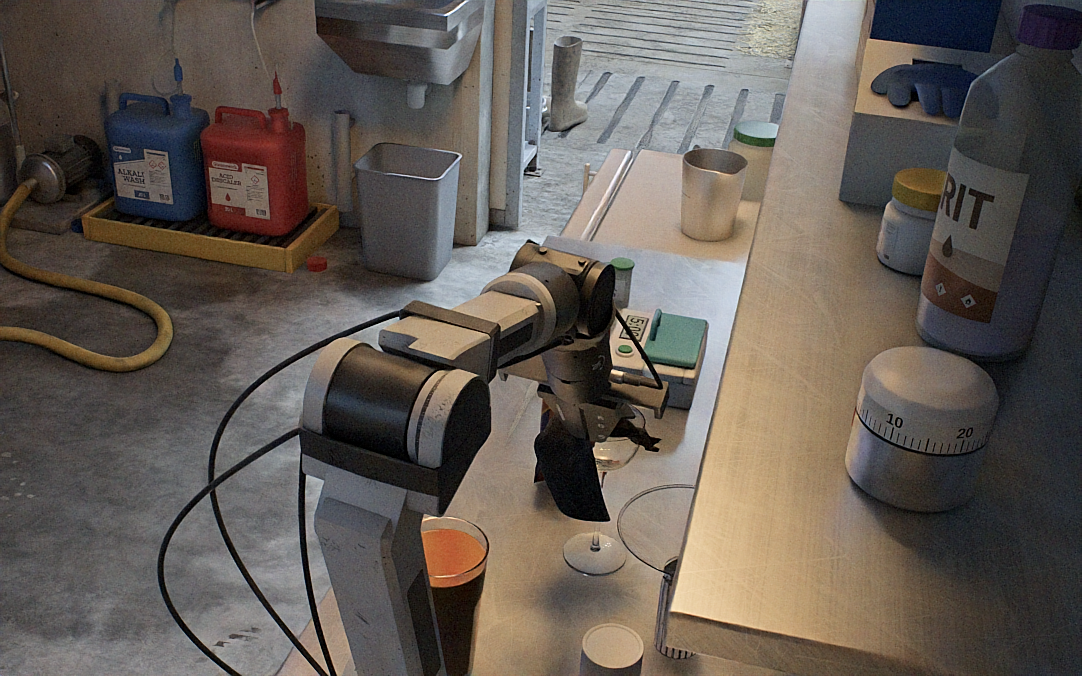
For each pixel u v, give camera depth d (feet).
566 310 2.714
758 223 2.736
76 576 7.977
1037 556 1.708
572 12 22.472
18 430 9.440
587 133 16.431
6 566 8.028
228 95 12.840
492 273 12.391
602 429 3.427
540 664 3.504
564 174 15.008
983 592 1.632
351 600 2.302
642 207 7.059
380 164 12.391
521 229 13.428
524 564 3.897
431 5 11.433
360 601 2.288
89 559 8.135
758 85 18.891
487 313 2.477
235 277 12.000
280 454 9.339
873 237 2.697
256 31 12.403
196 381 10.223
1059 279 2.549
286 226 12.279
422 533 3.328
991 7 3.469
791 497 1.802
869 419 1.770
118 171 12.345
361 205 11.882
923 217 2.467
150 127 12.028
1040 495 1.841
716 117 17.351
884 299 2.419
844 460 1.898
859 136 2.798
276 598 7.891
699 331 4.962
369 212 11.894
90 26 12.865
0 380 10.073
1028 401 2.091
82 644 7.431
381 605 2.264
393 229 11.926
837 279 2.491
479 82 12.054
